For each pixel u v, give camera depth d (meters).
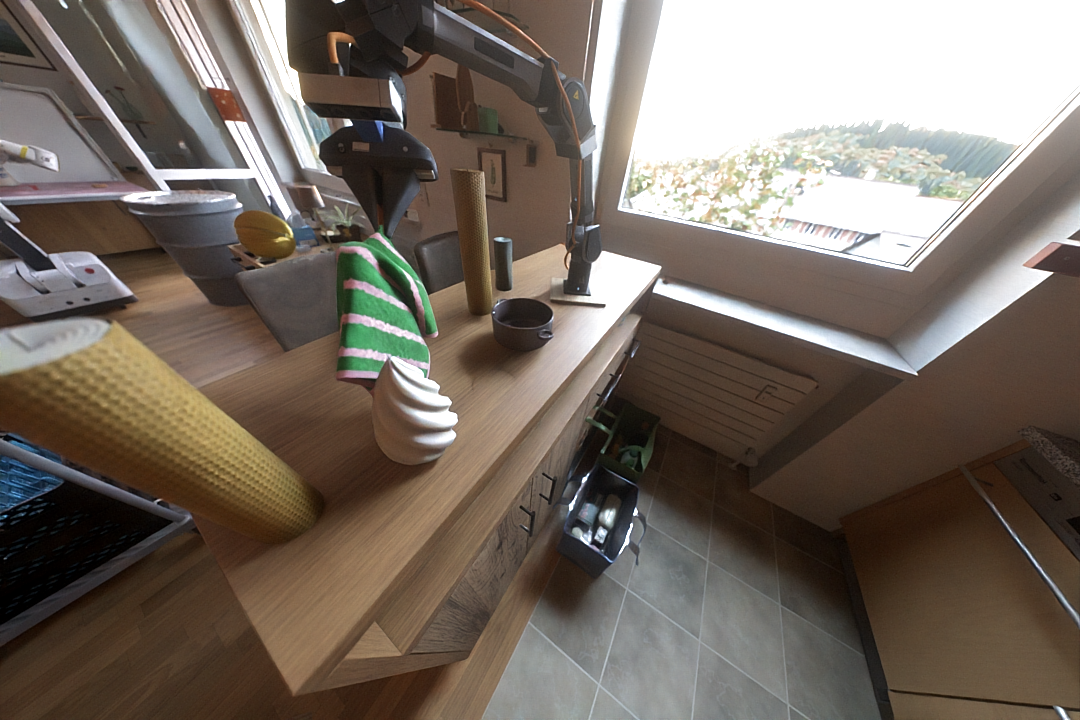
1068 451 0.677
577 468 1.456
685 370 1.356
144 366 0.138
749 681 0.886
